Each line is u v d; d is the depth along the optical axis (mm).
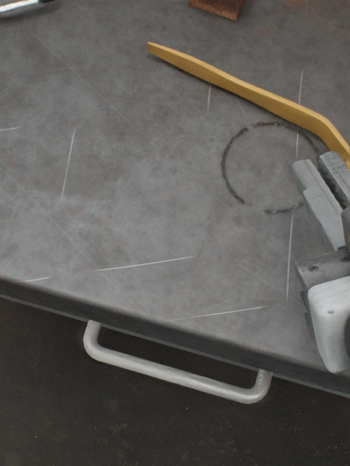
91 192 505
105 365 1371
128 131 522
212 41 548
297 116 511
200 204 501
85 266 486
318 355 463
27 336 1393
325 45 545
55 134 522
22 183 509
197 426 1329
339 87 532
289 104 504
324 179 446
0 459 1314
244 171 509
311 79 535
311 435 1321
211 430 1326
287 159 512
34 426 1333
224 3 541
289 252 488
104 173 510
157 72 539
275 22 553
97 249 491
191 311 474
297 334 468
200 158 513
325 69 538
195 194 504
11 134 522
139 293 479
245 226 495
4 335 1394
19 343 1388
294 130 520
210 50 545
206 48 546
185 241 492
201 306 476
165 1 561
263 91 511
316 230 403
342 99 528
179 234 493
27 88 536
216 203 501
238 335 468
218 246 490
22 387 1359
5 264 488
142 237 493
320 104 527
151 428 1329
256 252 488
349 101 528
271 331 469
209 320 472
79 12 559
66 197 504
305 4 558
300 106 504
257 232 493
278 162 511
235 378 1359
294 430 1324
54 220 498
